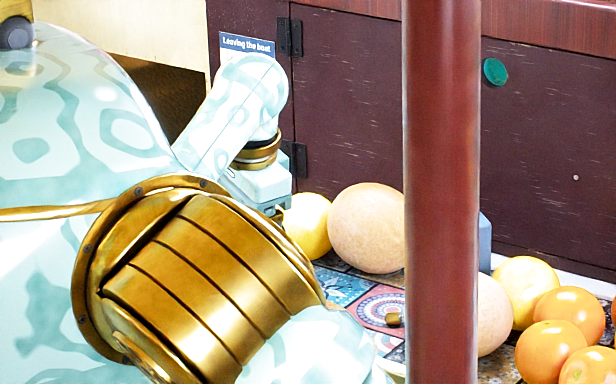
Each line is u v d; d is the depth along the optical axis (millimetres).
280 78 1595
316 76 1893
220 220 813
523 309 1621
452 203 674
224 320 792
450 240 681
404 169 681
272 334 808
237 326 795
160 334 790
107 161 848
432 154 666
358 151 1897
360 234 1738
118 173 848
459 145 664
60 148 845
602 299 1727
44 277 834
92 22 2105
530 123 1741
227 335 793
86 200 838
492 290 1568
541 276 1629
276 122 1629
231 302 796
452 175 669
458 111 658
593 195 1728
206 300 792
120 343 829
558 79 1700
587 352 1468
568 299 1576
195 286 794
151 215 841
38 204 830
